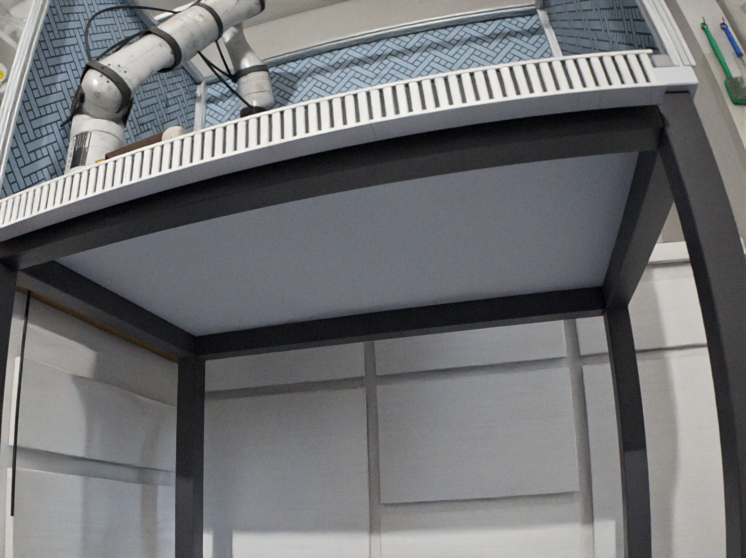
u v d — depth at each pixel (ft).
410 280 3.076
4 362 2.429
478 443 3.939
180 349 3.843
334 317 3.664
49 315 3.476
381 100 1.688
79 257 2.765
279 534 4.357
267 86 3.771
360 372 4.379
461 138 1.689
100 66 2.871
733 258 1.289
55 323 3.523
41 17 2.834
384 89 1.681
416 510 4.068
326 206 2.335
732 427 1.234
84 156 2.803
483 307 3.301
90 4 3.349
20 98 2.698
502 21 3.782
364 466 4.221
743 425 1.210
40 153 2.933
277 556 4.326
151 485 4.220
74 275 2.911
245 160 1.881
